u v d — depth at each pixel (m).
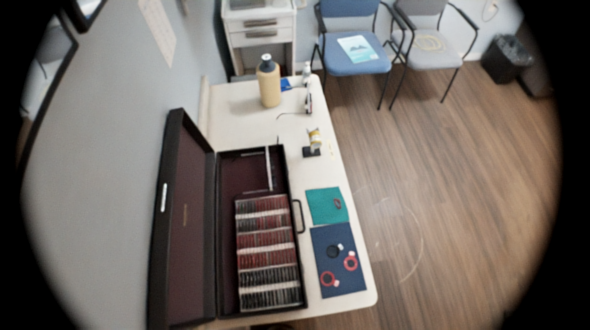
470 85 2.141
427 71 2.224
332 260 0.681
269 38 1.386
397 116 1.949
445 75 2.201
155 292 0.393
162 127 0.572
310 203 0.767
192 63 0.875
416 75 2.193
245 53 1.893
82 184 0.294
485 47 2.199
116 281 0.329
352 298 0.632
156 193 0.504
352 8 1.649
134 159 0.434
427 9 1.701
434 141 1.827
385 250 1.439
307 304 0.582
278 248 0.667
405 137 1.846
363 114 1.960
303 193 0.785
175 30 0.717
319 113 0.950
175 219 0.530
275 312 0.573
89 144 0.317
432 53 1.662
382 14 1.818
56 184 0.249
